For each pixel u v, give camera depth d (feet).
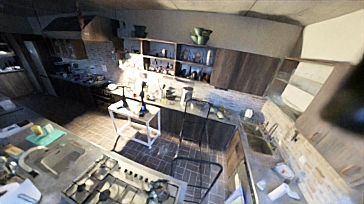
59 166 3.386
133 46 8.010
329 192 2.460
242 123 6.725
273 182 3.521
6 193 1.731
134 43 7.872
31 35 9.090
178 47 6.564
